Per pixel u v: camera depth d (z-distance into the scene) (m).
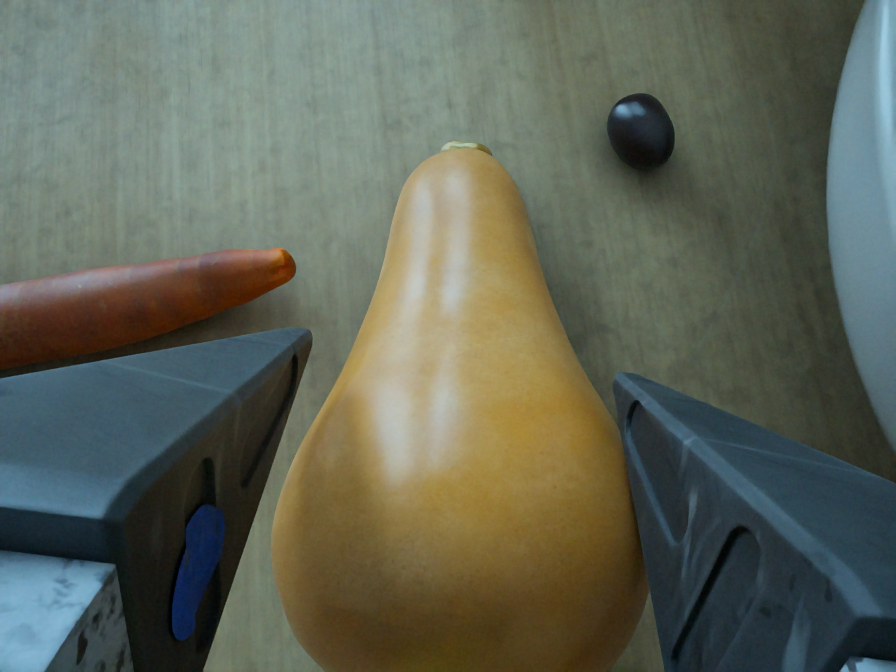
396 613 0.077
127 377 0.063
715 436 0.071
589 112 0.163
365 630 0.079
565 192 0.159
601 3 0.171
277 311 0.157
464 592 0.076
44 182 0.170
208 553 0.060
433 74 0.169
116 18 0.181
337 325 0.155
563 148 0.161
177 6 0.180
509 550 0.078
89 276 0.142
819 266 0.150
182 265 0.144
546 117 0.164
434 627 0.077
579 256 0.154
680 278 0.151
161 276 0.142
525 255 0.119
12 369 0.158
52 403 0.053
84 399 0.055
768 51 0.164
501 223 0.120
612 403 0.146
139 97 0.174
